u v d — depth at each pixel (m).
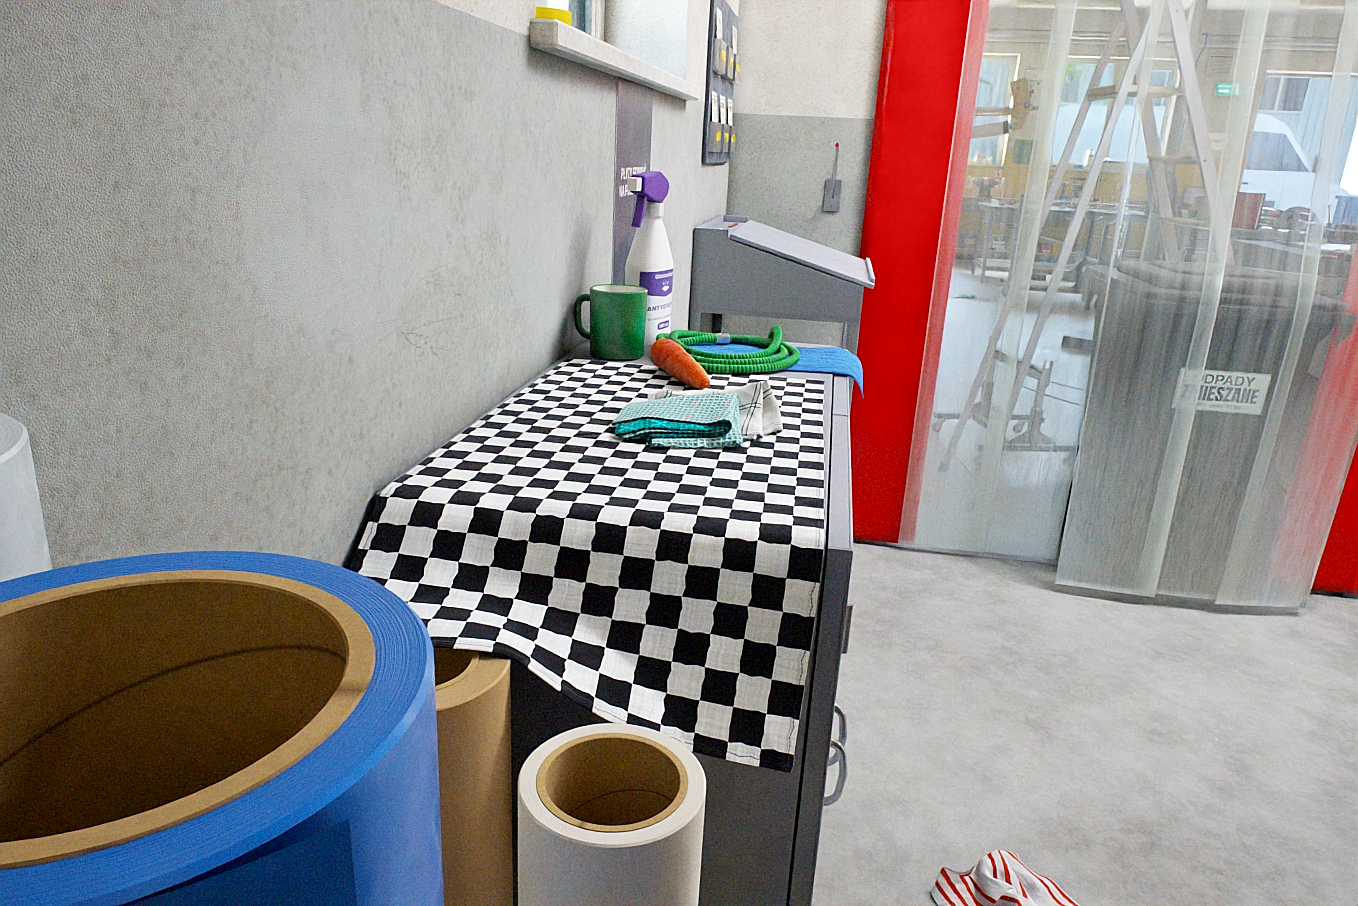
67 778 0.192
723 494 0.812
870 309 3.094
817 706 0.770
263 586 0.190
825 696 0.766
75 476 0.464
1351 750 2.285
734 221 2.917
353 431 0.740
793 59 2.916
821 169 3.001
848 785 2.071
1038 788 2.091
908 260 3.025
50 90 0.427
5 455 0.257
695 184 2.376
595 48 1.209
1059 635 2.775
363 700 0.154
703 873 0.841
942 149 2.906
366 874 0.142
